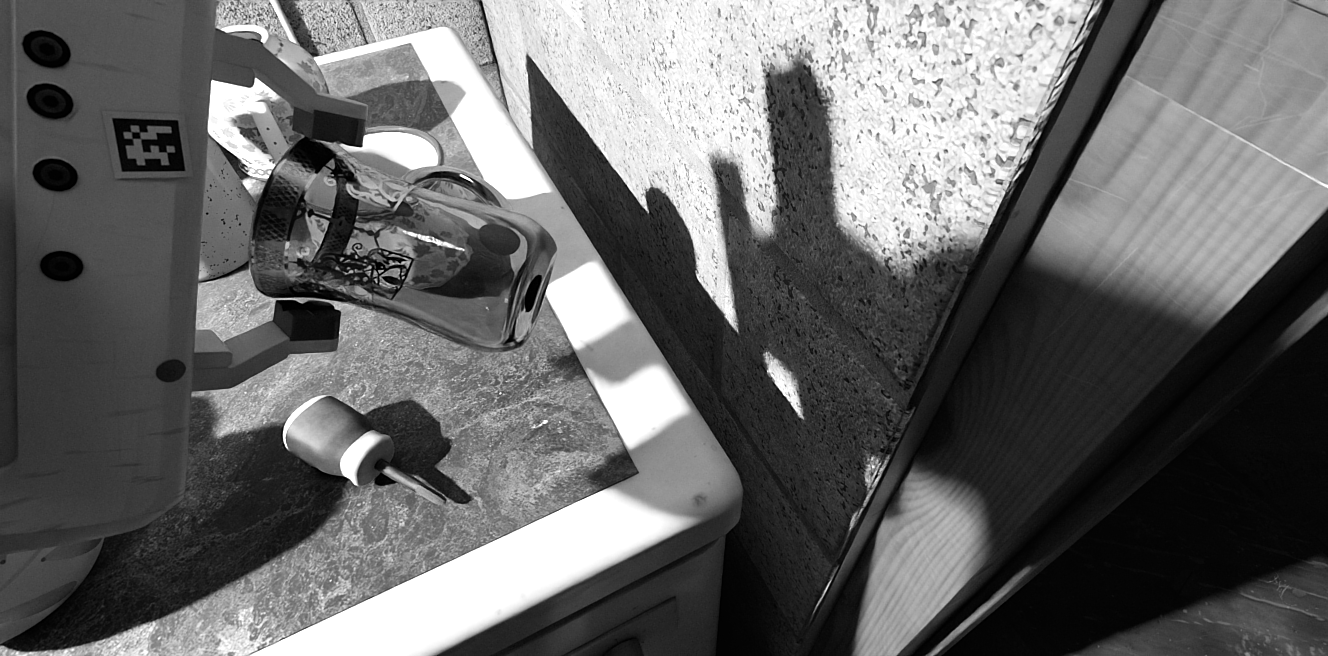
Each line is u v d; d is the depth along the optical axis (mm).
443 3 872
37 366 177
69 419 186
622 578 354
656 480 353
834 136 292
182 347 200
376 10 841
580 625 388
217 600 317
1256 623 1097
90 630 310
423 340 416
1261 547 1175
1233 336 228
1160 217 204
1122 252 220
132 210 179
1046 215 241
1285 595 1123
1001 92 206
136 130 174
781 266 390
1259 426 1331
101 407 190
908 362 307
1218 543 1181
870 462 380
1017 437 300
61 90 161
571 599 341
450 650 316
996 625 1102
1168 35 183
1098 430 257
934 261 264
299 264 221
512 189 511
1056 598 1128
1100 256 228
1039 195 234
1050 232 242
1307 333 221
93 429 191
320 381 398
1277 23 160
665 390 390
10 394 177
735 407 565
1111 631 1094
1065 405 267
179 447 209
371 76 618
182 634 308
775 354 445
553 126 782
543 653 392
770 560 651
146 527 341
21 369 175
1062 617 1109
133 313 188
